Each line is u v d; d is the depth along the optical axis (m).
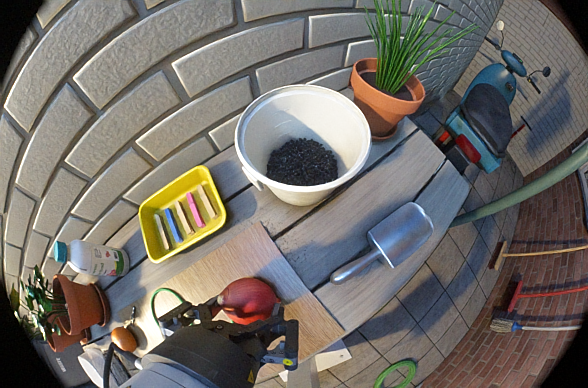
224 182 0.318
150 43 0.114
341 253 0.270
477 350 0.416
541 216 0.618
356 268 0.229
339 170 0.306
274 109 0.259
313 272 0.259
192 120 0.247
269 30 0.199
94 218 0.197
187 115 0.233
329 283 0.251
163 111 0.199
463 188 0.316
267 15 0.176
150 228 0.255
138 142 0.199
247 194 0.309
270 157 0.326
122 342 0.127
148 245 0.229
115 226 0.257
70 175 0.118
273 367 0.185
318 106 0.266
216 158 0.338
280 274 0.254
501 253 0.786
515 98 0.933
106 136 0.148
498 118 0.425
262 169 0.288
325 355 0.703
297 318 0.225
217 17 0.142
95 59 0.072
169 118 0.214
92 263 0.143
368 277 0.253
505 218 1.008
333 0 0.193
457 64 0.935
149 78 0.148
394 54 0.212
